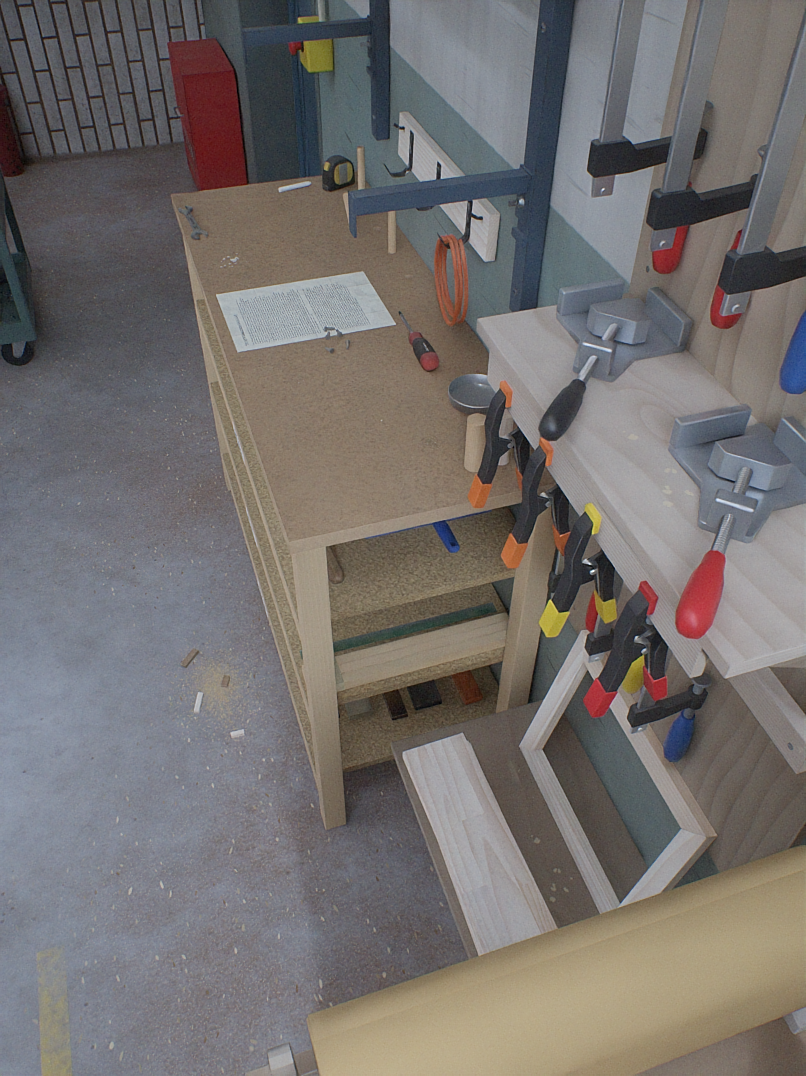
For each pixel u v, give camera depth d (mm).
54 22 3934
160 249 3667
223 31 3657
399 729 1888
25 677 2146
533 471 929
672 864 1214
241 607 2308
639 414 903
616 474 837
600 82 1071
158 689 2124
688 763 1191
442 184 1203
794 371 792
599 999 692
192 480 2656
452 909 1380
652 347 975
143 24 4044
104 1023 1609
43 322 3266
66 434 2805
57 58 4028
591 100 1099
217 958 1691
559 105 1165
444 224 1685
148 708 2086
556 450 906
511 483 1355
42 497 2598
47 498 2595
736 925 729
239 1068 1561
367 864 1824
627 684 1253
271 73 3366
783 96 609
